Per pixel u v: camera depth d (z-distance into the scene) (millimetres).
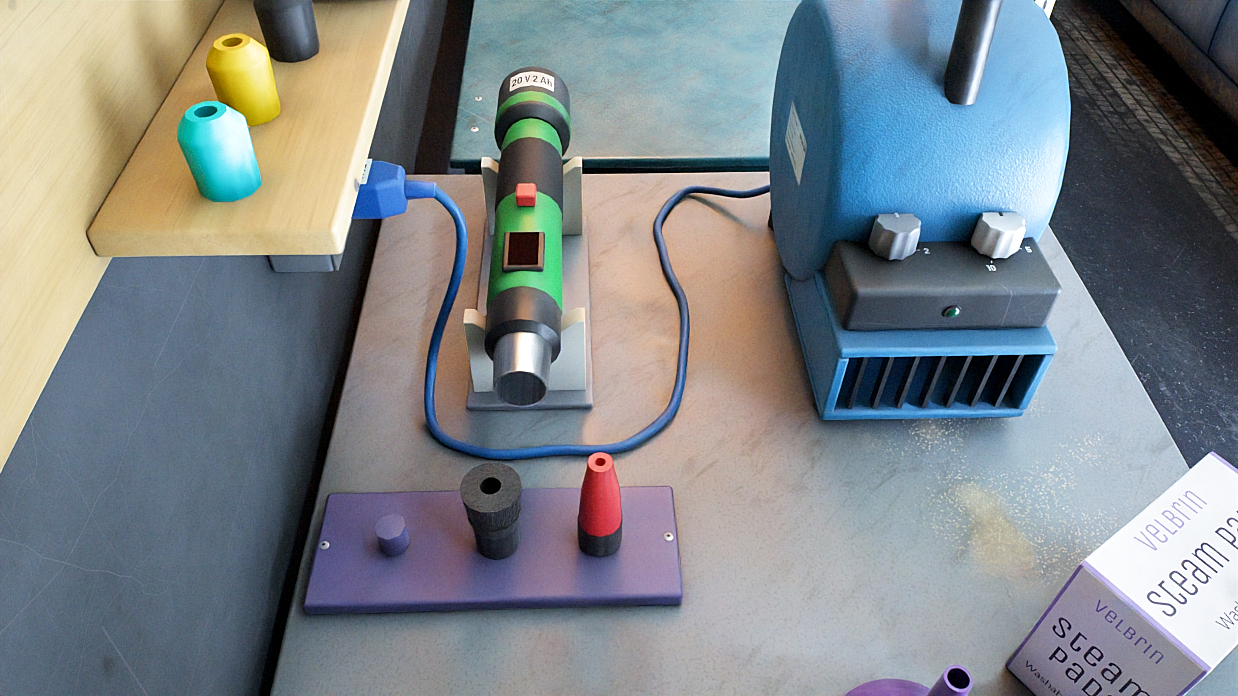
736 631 519
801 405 641
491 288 587
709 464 603
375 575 529
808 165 616
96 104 316
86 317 342
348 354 723
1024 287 554
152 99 359
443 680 498
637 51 1035
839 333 575
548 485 589
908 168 553
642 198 812
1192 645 396
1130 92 2725
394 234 771
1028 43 553
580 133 915
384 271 737
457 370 661
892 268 565
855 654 511
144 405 387
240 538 493
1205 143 2535
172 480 412
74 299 301
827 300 597
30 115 276
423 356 670
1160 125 2596
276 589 549
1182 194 2357
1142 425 631
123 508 367
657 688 496
